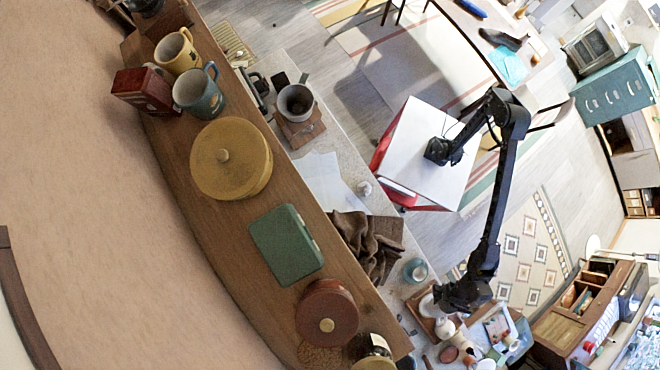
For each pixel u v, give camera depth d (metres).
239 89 0.493
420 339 0.969
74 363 0.114
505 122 0.510
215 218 0.474
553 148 1.920
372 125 1.935
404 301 0.983
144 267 0.289
